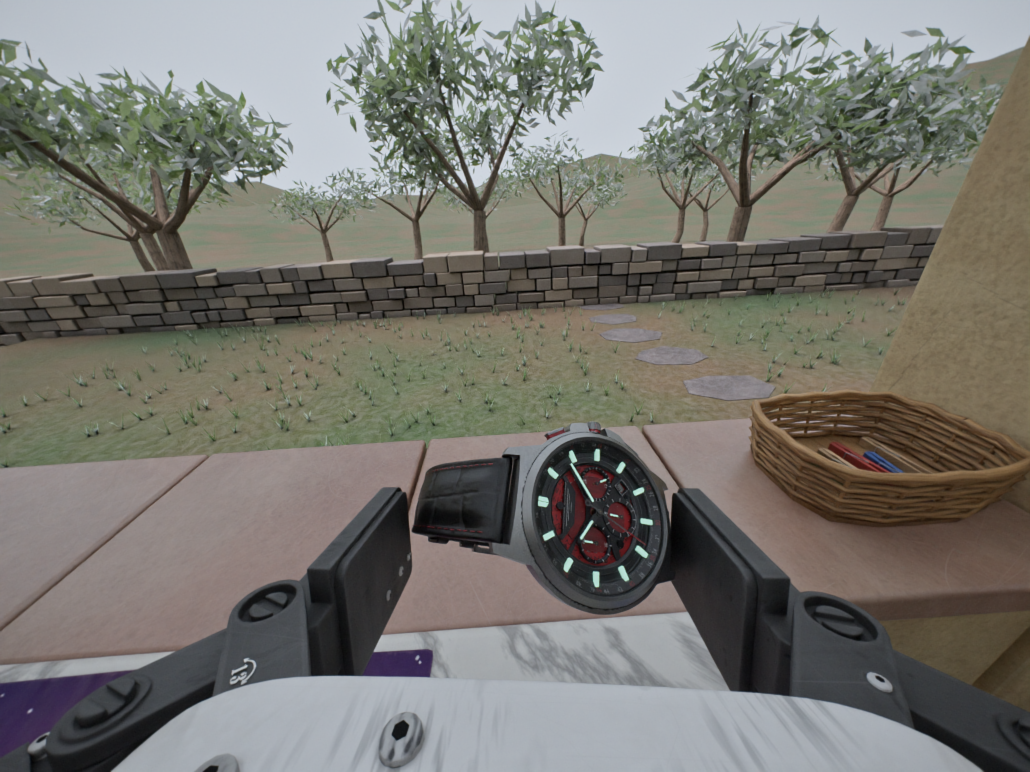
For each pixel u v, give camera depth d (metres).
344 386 2.451
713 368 2.411
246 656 0.056
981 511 0.348
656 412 1.930
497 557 0.328
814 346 2.679
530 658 0.235
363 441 1.818
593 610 0.080
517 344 3.067
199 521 0.388
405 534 0.109
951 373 0.402
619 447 0.099
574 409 2.004
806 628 0.058
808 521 0.347
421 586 0.306
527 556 0.081
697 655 0.232
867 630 0.060
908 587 0.284
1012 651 0.367
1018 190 0.342
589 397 2.125
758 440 0.406
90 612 0.300
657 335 3.083
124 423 2.126
